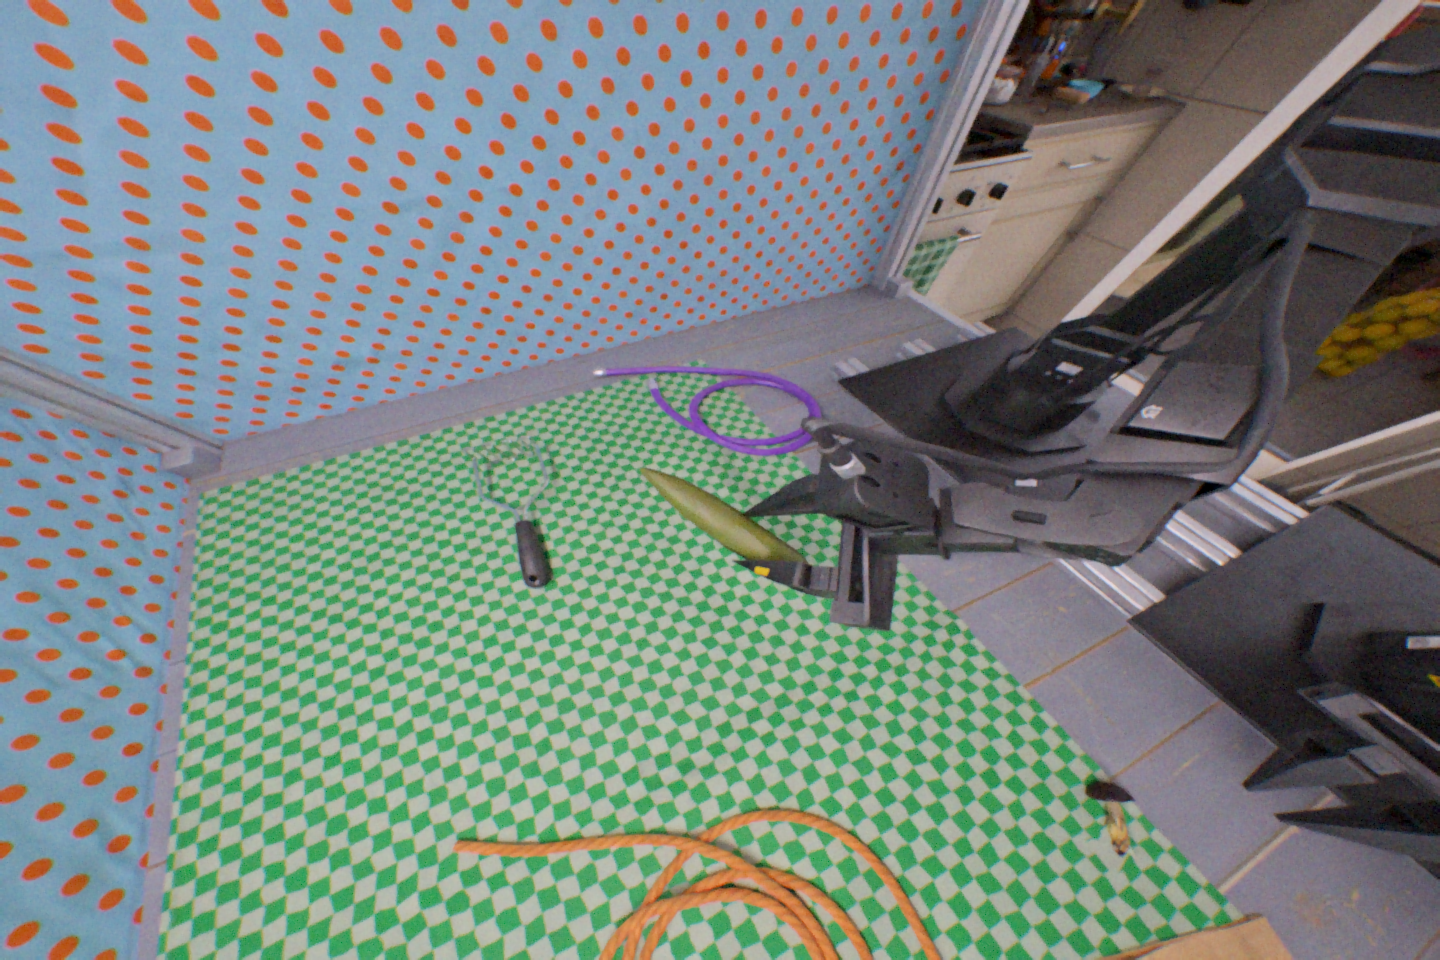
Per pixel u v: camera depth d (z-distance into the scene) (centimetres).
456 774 38.4
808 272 79.0
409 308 55.6
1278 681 39.9
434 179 44.9
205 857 34.9
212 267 43.9
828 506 18.1
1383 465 112.1
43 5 28.4
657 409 66.4
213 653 44.3
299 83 35.7
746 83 48.5
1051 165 114.3
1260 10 97.4
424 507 55.2
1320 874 35.1
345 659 44.1
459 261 53.0
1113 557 19.3
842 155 61.1
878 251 81.6
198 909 33.1
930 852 35.5
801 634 46.1
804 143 57.3
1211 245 32.4
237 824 36.2
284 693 42.2
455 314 58.9
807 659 44.6
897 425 59.1
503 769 38.7
